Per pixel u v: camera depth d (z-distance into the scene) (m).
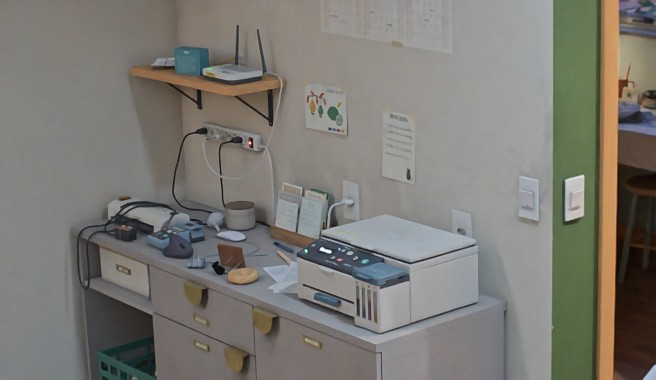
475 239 4.423
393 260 4.210
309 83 4.894
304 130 4.963
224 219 5.306
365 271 4.151
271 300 4.445
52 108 5.171
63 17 5.133
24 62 5.071
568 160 4.164
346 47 4.717
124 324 5.474
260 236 5.089
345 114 4.779
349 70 4.726
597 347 4.388
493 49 4.219
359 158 4.769
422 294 4.208
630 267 7.171
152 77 5.203
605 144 4.229
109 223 5.227
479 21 4.241
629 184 6.805
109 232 5.196
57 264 5.295
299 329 4.328
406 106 4.550
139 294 5.160
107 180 5.364
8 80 5.045
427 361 4.201
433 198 4.533
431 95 4.454
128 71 5.337
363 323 4.179
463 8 4.281
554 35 4.039
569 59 4.094
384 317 4.132
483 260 4.413
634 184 6.806
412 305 4.191
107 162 5.350
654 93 7.013
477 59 4.276
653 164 6.496
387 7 4.531
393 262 4.211
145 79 5.388
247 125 5.209
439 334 4.211
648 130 6.571
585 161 4.210
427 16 4.402
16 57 5.048
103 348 5.434
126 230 5.067
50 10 5.097
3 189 5.107
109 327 5.435
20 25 5.036
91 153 5.302
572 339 4.314
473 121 4.337
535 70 4.109
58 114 5.190
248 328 4.532
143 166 5.450
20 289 5.218
